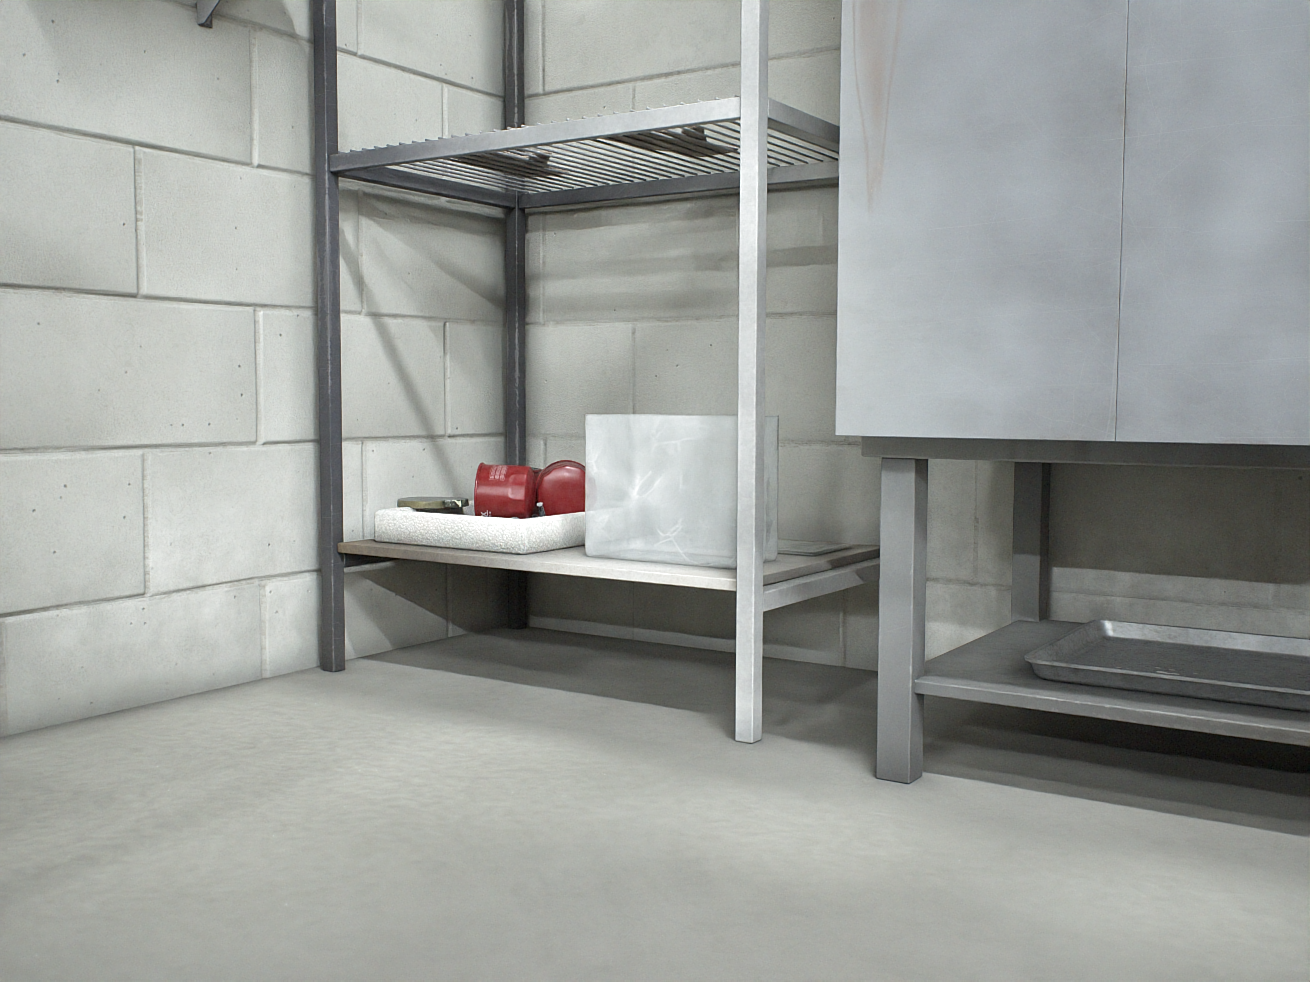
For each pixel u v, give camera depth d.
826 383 2.041
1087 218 1.204
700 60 2.132
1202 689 1.331
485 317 2.338
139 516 1.761
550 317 2.333
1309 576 1.680
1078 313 1.213
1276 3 1.107
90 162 1.678
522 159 1.981
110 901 1.090
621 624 2.286
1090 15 1.192
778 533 2.104
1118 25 1.179
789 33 2.042
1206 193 1.146
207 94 1.823
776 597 1.628
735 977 0.951
